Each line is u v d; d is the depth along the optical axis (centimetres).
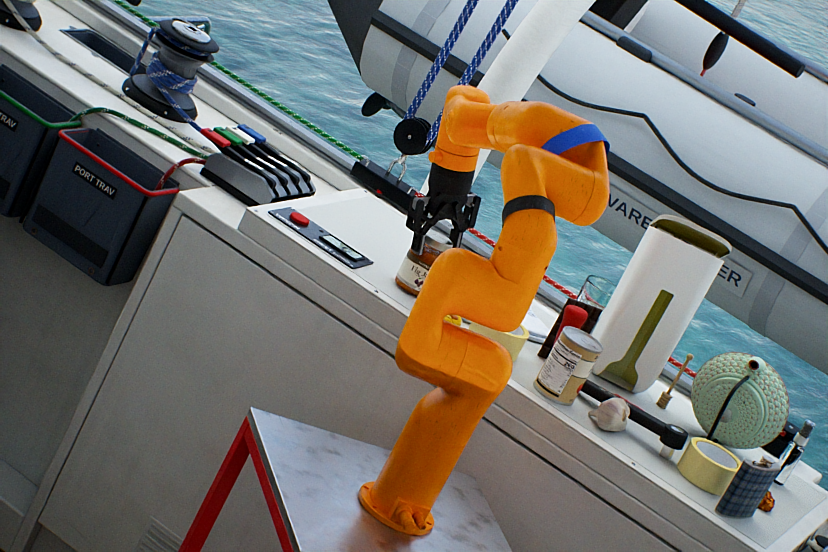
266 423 330.2
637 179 481.0
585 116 487.3
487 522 335.5
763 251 471.0
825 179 478.3
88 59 415.3
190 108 408.7
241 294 369.5
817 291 466.4
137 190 376.6
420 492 317.4
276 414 369.3
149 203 377.8
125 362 381.5
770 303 474.9
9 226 403.5
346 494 320.8
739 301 480.8
